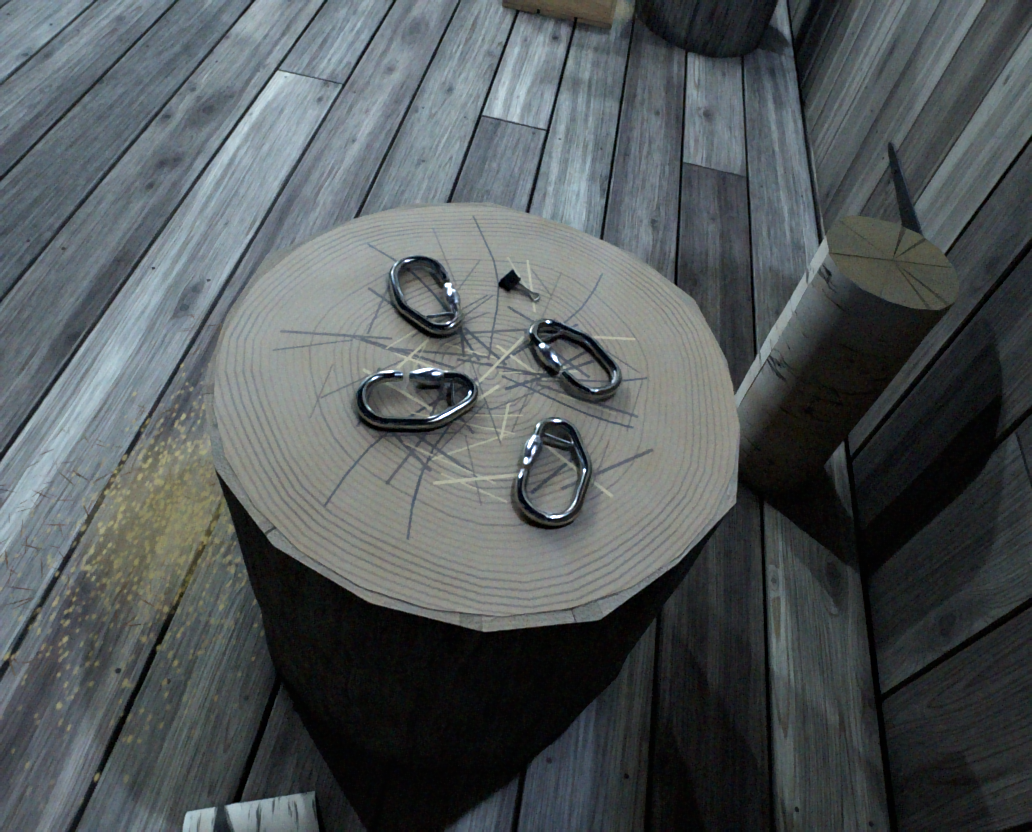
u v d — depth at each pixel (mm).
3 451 991
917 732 883
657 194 1544
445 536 563
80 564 916
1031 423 800
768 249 1494
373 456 594
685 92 1825
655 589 595
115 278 1190
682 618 999
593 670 687
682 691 941
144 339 1129
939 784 825
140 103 1459
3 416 1017
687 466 636
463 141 1547
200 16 1674
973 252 980
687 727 915
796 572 1067
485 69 1725
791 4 2169
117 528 950
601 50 1862
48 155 1333
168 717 832
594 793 855
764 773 897
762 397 1034
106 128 1400
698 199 1555
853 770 915
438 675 607
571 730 892
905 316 851
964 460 907
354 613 552
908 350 907
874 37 1478
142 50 1564
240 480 563
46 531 933
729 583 1041
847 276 856
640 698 928
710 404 681
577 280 749
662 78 1828
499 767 851
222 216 1309
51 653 851
